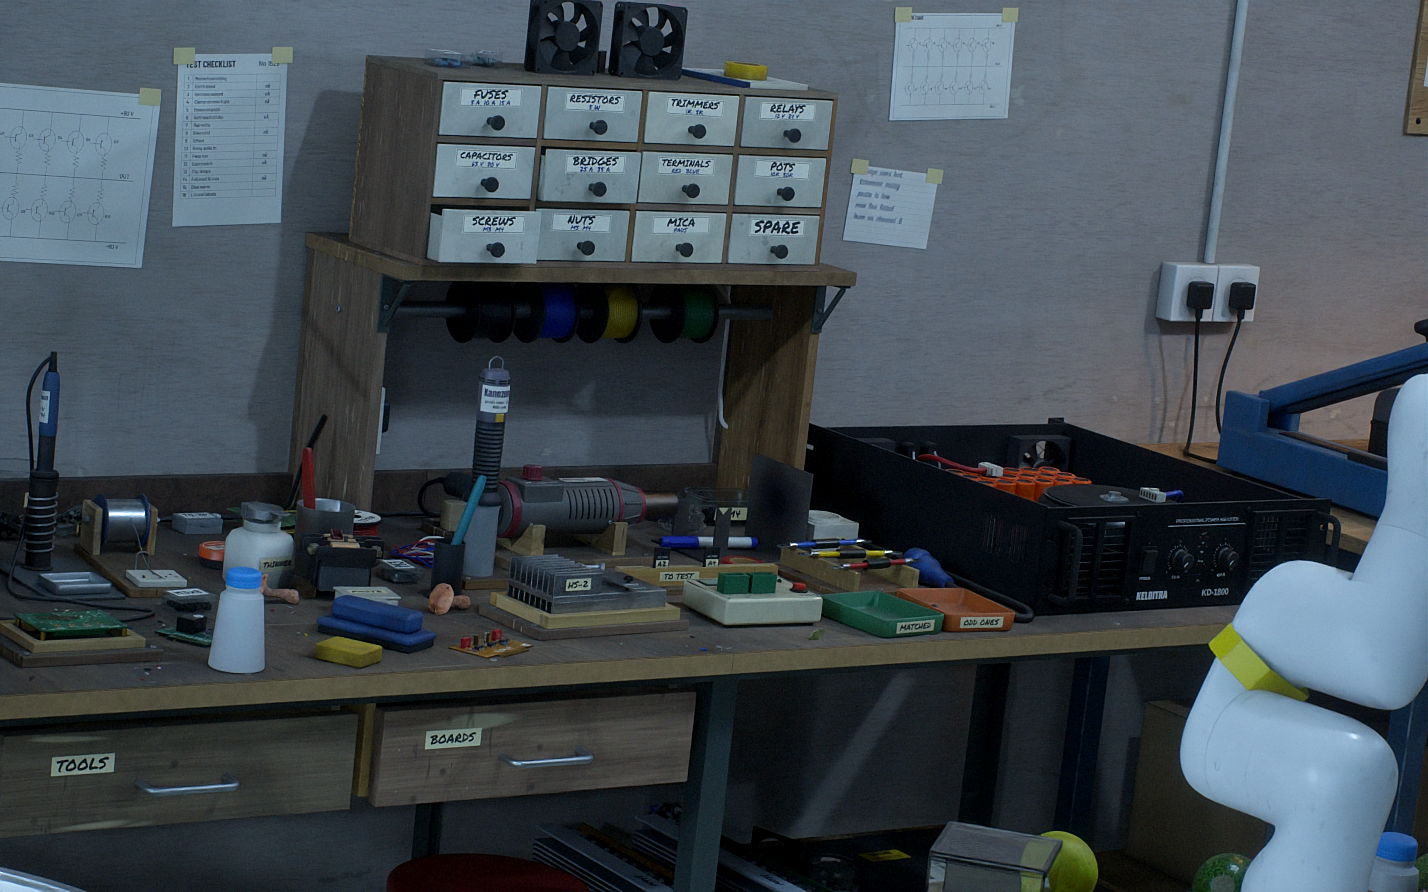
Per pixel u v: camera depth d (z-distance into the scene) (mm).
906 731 5447
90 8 4448
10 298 4466
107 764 3851
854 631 4434
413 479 4824
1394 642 2697
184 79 4539
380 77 4553
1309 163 5687
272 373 4699
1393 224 5821
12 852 4624
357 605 4118
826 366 5218
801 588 4441
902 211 5238
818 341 4935
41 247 4474
